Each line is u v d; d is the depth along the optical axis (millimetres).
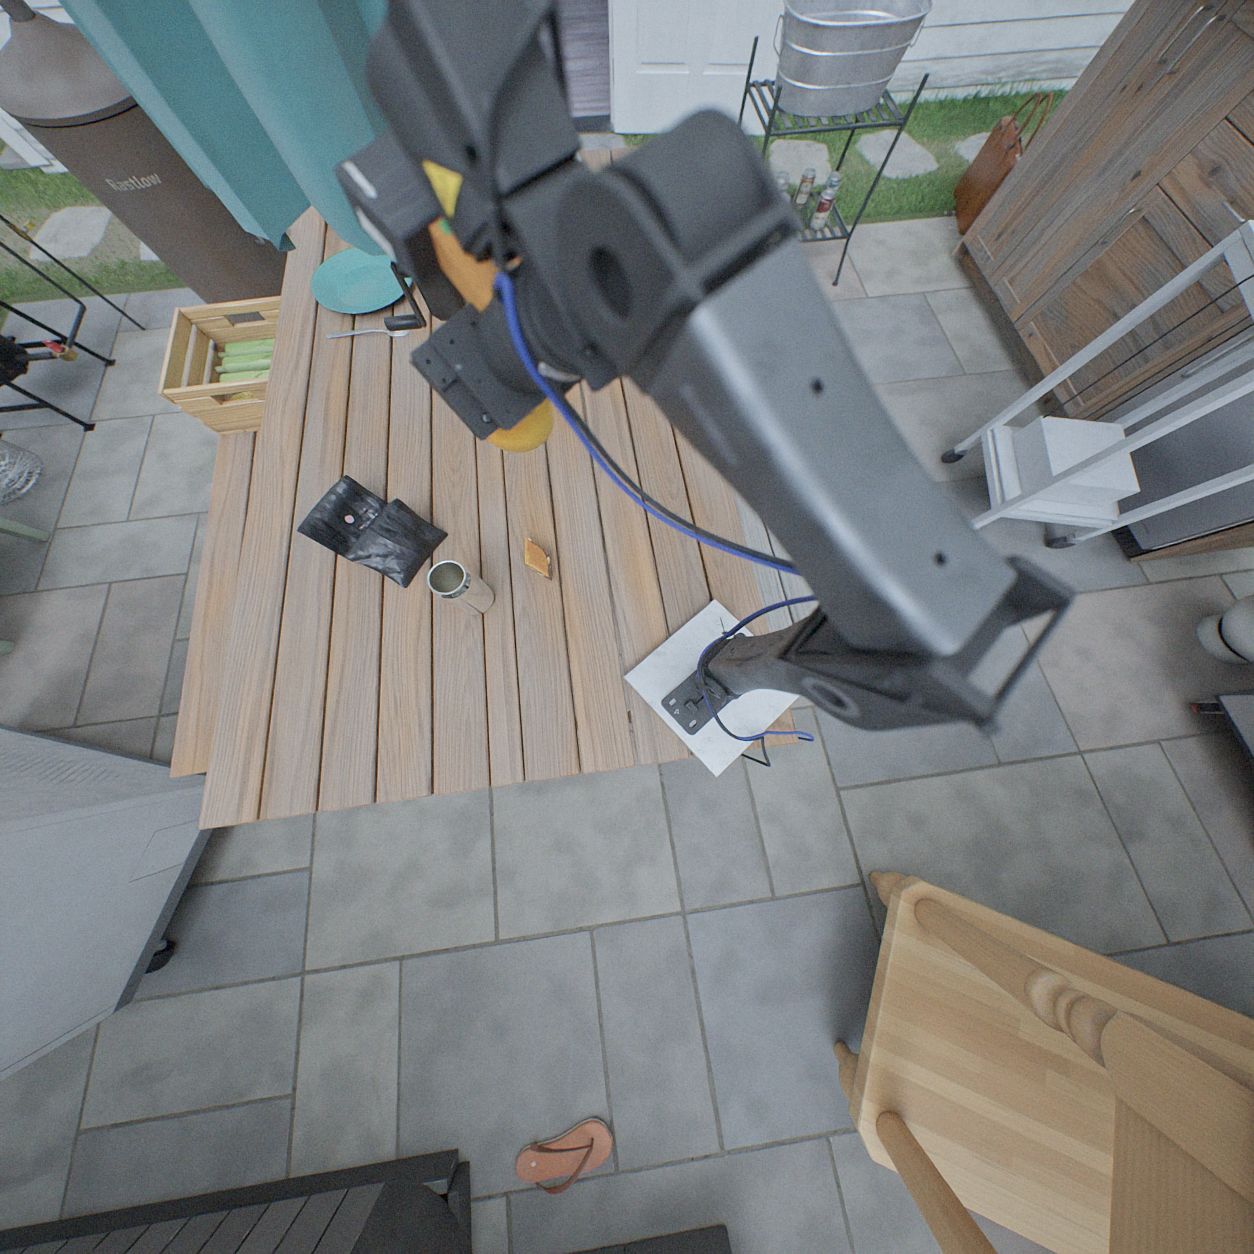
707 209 119
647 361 150
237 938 1139
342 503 665
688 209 116
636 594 672
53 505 1570
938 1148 849
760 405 130
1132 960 1121
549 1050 1063
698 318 121
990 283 1797
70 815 825
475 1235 959
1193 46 1157
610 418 782
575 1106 1029
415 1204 899
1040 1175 836
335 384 809
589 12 2736
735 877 1183
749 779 1267
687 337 126
